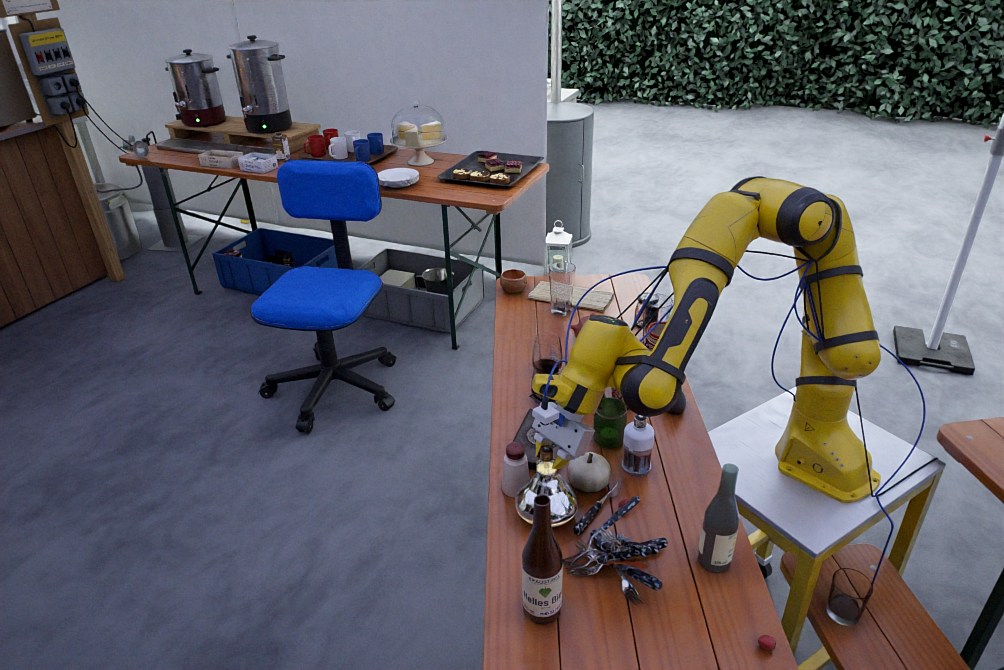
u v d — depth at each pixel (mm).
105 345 3531
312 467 2697
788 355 3260
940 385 3024
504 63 3443
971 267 3972
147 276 4208
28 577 2283
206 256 4433
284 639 2057
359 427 2900
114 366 3360
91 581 2261
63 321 3760
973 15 5708
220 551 2352
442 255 4335
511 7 3296
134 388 3195
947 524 2354
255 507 2523
